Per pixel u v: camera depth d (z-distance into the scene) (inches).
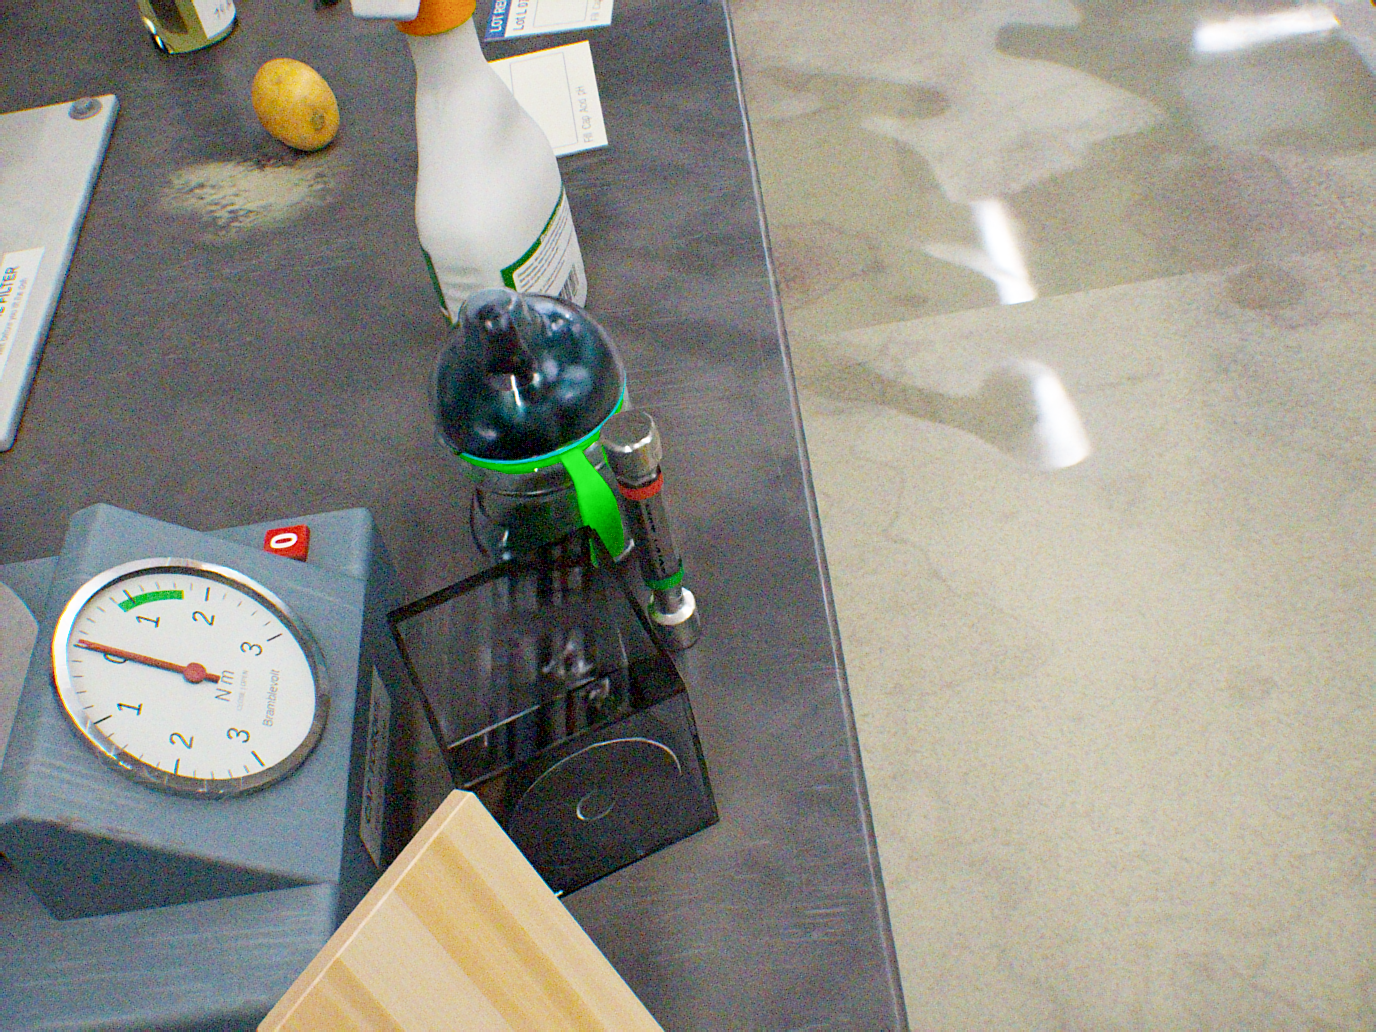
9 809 18.46
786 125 95.26
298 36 38.84
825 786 22.03
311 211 33.62
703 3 36.81
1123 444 73.54
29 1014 19.07
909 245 85.78
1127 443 73.54
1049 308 80.61
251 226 33.60
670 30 36.24
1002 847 60.59
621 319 29.57
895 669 67.00
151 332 31.64
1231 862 58.67
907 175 90.01
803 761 22.36
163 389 30.35
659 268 30.41
